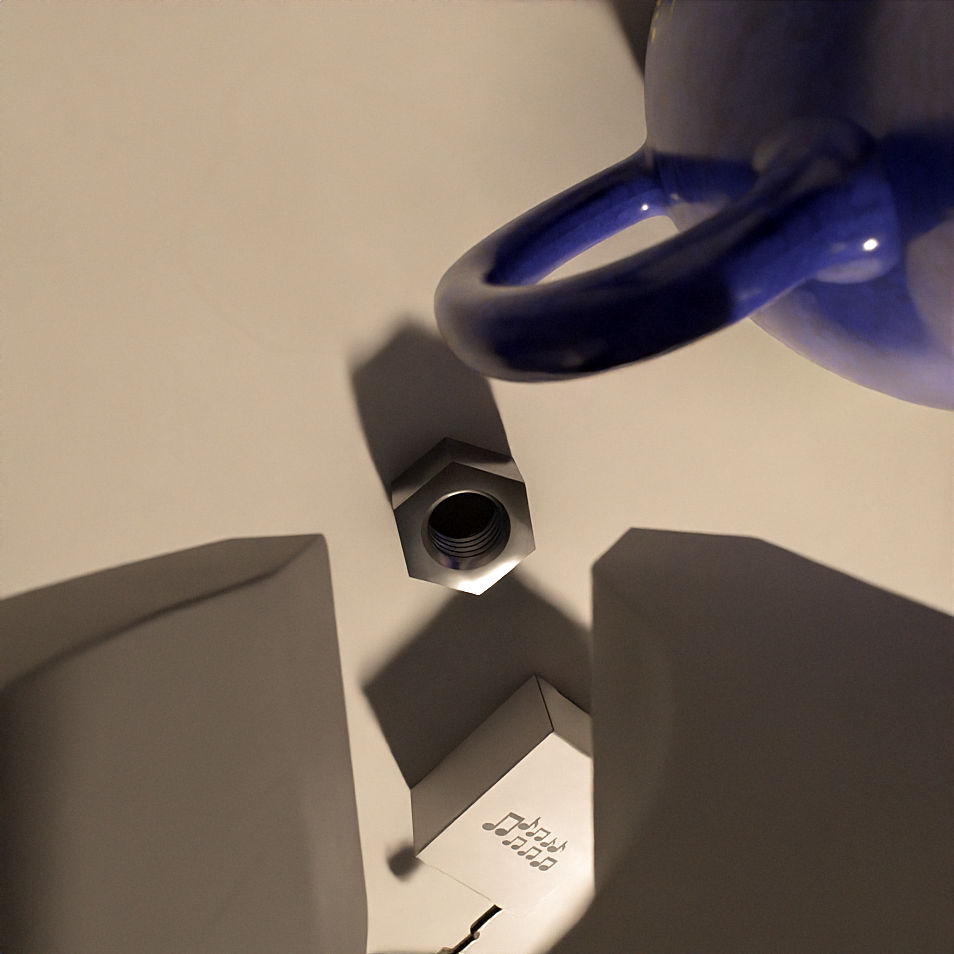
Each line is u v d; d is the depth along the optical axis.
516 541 0.183
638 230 0.176
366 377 0.180
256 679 0.069
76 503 0.181
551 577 0.207
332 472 0.187
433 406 0.185
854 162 0.081
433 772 0.224
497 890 0.214
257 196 0.162
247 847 0.069
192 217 0.162
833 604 0.057
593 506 0.201
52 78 0.150
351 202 0.166
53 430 0.174
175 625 0.059
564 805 0.206
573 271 0.178
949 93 0.065
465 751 0.219
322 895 0.083
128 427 0.176
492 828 0.206
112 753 0.054
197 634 0.061
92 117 0.153
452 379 0.183
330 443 0.185
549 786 0.203
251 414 0.179
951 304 0.080
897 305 0.091
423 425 0.186
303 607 0.081
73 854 0.050
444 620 0.207
